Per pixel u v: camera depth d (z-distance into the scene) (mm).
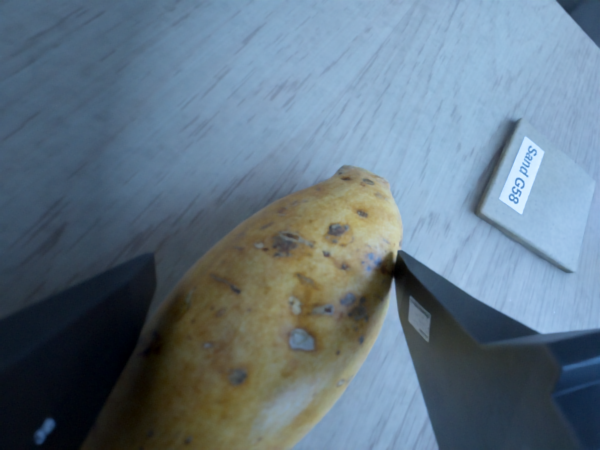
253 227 97
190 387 74
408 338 105
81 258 98
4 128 96
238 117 131
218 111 127
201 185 119
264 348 81
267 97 139
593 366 61
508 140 213
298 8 155
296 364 85
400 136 172
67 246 97
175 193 114
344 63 163
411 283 103
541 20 275
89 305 63
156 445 71
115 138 109
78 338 61
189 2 130
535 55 259
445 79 199
